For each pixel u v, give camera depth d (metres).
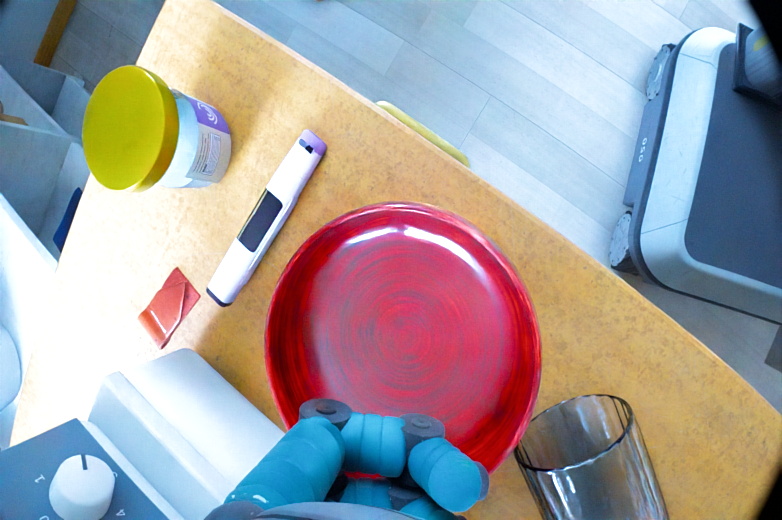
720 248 0.608
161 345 0.293
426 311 0.235
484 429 0.219
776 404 0.790
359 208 0.196
